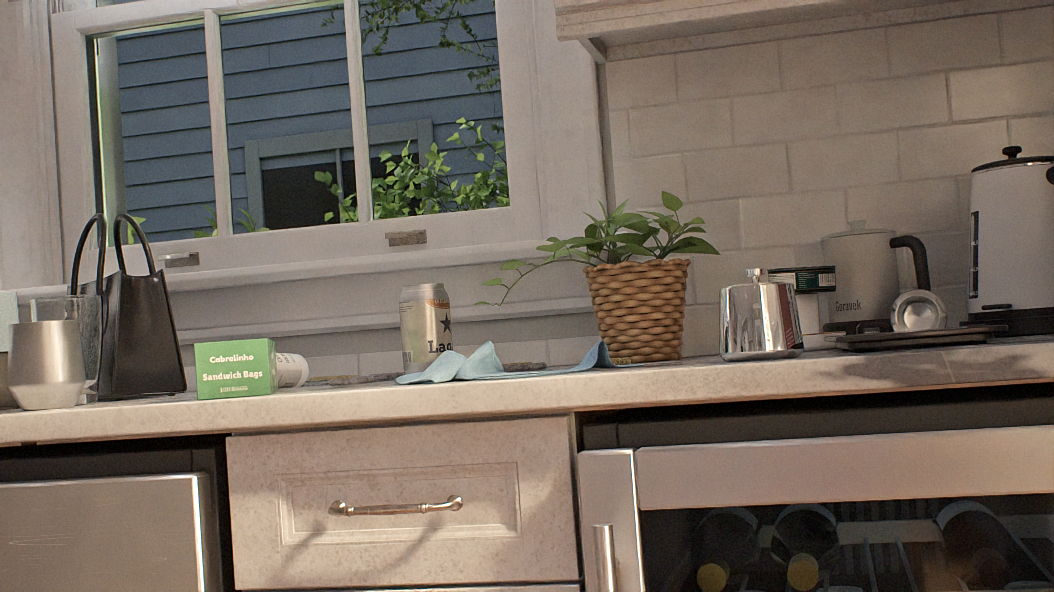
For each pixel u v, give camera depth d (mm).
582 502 1224
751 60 1842
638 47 1870
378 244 2011
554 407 1244
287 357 1637
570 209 1892
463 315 1931
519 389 1252
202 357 1362
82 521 1351
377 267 1918
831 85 1815
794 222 1822
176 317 2038
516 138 1961
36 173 2116
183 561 1322
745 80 1843
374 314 1962
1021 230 1539
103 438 1409
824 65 1817
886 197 1793
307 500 1343
